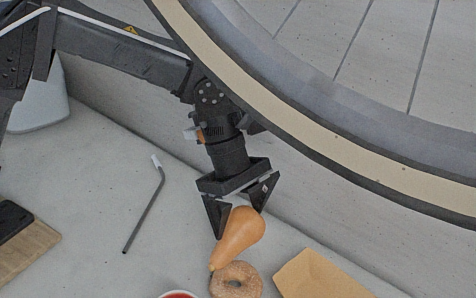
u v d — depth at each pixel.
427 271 0.752
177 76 0.588
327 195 0.808
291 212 0.885
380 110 0.293
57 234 0.784
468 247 0.685
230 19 0.324
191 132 0.719
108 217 0.845
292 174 0.836
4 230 0.768
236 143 0.667
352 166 0.304
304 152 0.329
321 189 0.810
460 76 0.578
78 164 0.950
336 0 0.631
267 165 0.702
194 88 0.598
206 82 0.591
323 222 0.845
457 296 0.739
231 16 0.325
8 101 0.570
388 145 0.291
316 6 0.653
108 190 0.899
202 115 0.623
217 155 0.668
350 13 0.627
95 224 0.829
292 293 0.752
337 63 0.675
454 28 0.556
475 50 0.554
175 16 0.339
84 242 0.795
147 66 0.576
